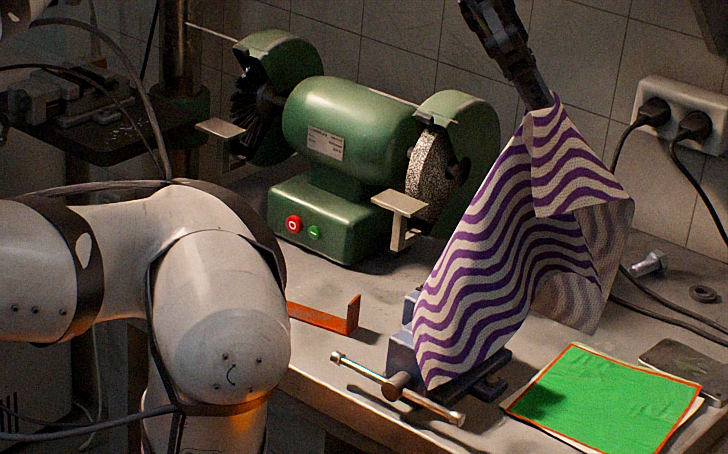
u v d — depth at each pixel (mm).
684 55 1708
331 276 1648
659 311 1638
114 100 1071
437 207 1620
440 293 1087
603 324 1598
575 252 1076
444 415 1346
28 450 2694
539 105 998
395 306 1595
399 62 2008
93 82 1048
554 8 1806
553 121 989
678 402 1447
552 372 1481
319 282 1632
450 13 1918
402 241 1585
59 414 2723
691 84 1715
